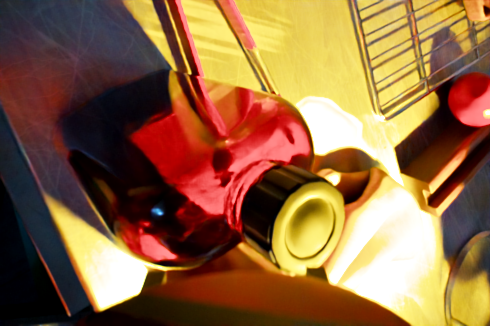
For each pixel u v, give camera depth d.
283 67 0.396
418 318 0.538
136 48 0.320
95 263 0.314
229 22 0.362
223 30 0.359
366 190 0.419
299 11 0.402
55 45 0.290
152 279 0.096
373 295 0.488
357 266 0.432
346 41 0.438
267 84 0.375
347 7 0.436
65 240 0.303
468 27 0.556
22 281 1.086
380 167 0.480
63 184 0.298
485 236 0.604
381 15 0.464
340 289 0.074
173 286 0.070
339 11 0.430
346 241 0.393
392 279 0.504
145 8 0.322
